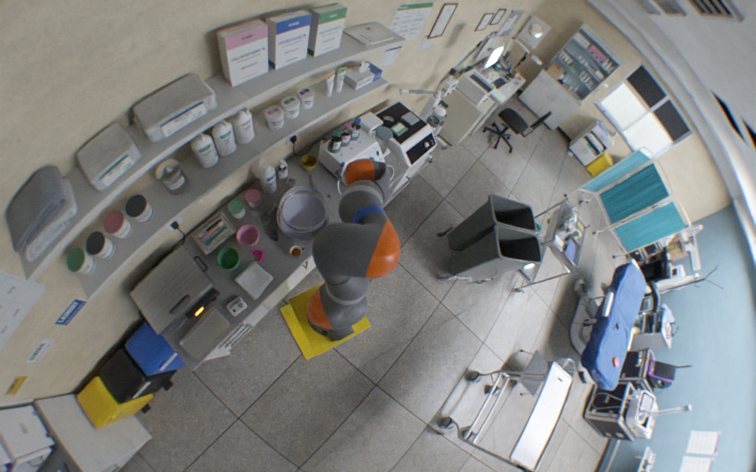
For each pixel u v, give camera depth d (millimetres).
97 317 961
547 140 4215
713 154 2007
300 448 1727
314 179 1592
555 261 3124
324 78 1241
